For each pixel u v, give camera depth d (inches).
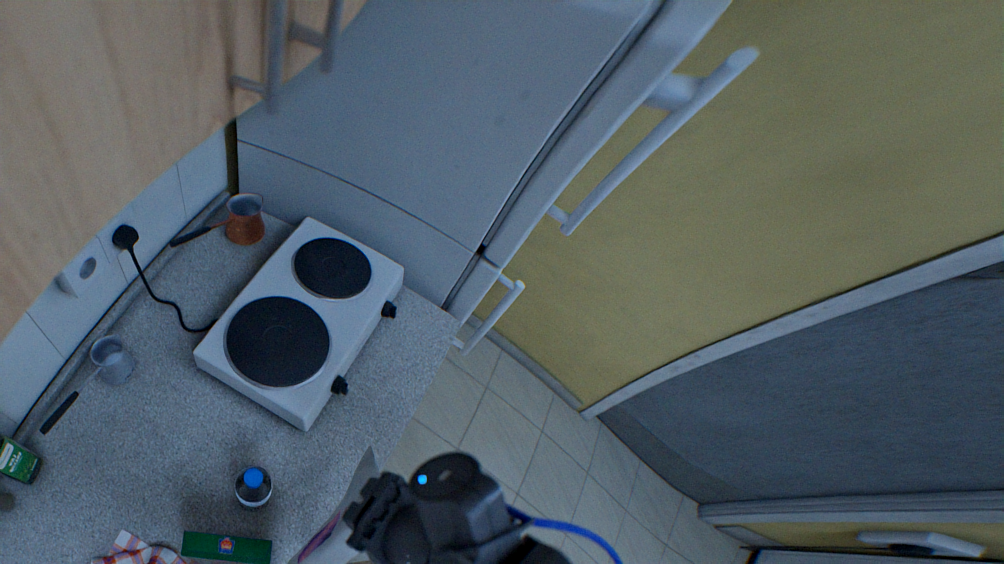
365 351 34.55
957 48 27.48
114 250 27.96
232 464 33.16
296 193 34.17
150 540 32.31
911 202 31.48
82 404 34.30
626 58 15.00
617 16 14.45
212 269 36.24
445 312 35.16
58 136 7.56
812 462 50.46
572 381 64.92
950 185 30.71
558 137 17.59
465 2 15.71
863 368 41.06
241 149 31.92
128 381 34.53
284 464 33.07
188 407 34.02
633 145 33.22
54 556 32.23
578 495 67.12
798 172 31.51
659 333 44.68
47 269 10.59
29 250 9.51
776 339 41.25
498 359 72.03
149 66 8.02
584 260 44.07
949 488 48.09
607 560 64.67
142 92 8.44
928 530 50.89
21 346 28.15
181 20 7.91
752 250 35.20
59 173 8.45
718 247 35.81
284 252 33.33
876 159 30.46
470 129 19.33
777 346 41.70
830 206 32.31
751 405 47.55
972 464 45.47
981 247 32.16
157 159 11.02
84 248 25.37
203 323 35.28
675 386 50.93
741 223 34.19
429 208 27.27
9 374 28.71
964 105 28.62
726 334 40.89
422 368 34.22
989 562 51.97
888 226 32.46
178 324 35.32
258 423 33.66
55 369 33.45
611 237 39.56
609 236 39.61
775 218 33.43
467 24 16.08
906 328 38.04
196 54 8.83
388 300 33.65
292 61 12.14
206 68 9.44
